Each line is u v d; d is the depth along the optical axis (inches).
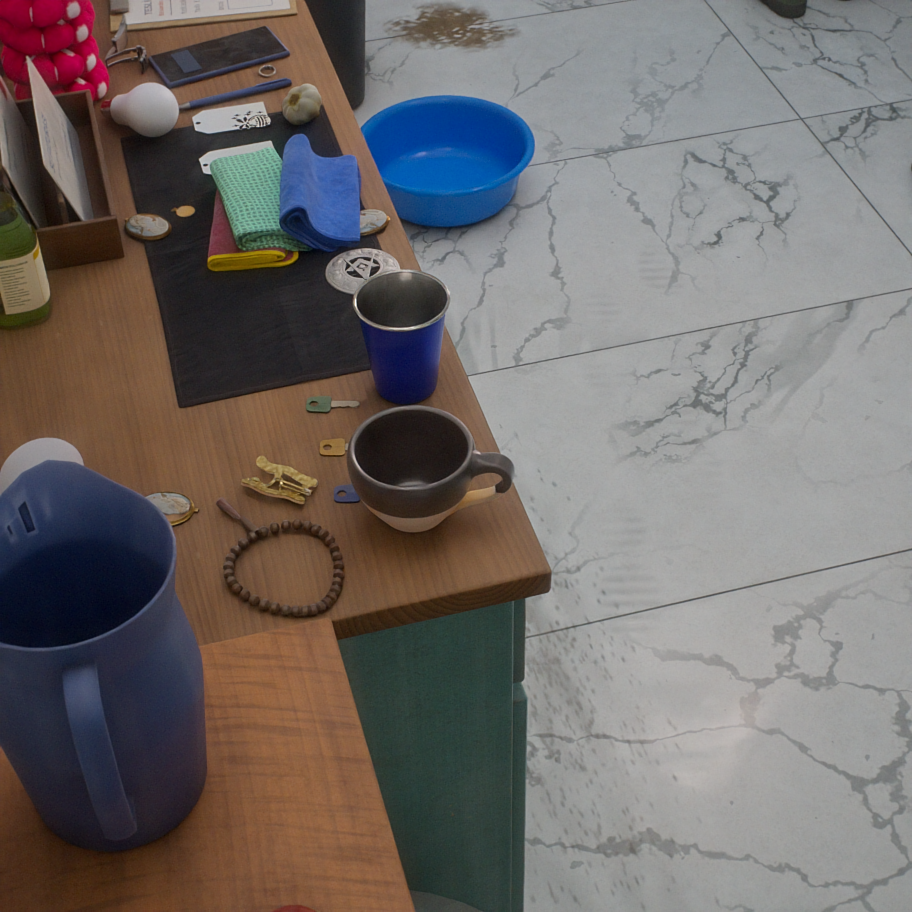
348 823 39.98
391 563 52.73
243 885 38.76
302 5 80.35
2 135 64.10
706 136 132.72
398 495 51.10
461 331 114.84
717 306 116.36
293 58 76.58
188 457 56.59
